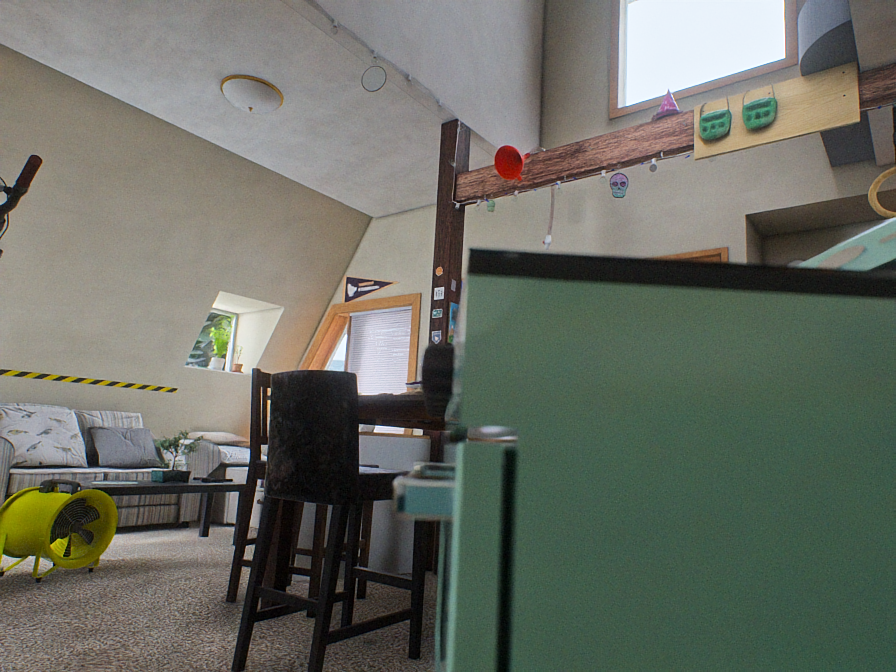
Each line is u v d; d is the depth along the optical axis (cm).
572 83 499.9
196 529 481.7
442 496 56.4
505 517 54.8
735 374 50.7
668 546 48.2
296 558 326.9
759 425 50.1
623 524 48.4
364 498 201.0
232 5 321.3
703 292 51.9
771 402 50.4
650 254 435.4
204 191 490.9
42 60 381.4
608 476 49.0
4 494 392.6
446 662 48.8
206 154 478.4
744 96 300.8
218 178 493.3
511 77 478.0
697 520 48.6
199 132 457.4
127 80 396.1
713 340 51.2
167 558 368.8
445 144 418.7
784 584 48.0
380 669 206.7
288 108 416.5
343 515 193.1
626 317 51.3
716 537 48.4
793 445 49.9
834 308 52.0
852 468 49.7
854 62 279.0
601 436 49.5
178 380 557.1
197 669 200.0
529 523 48.2
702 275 52.1
